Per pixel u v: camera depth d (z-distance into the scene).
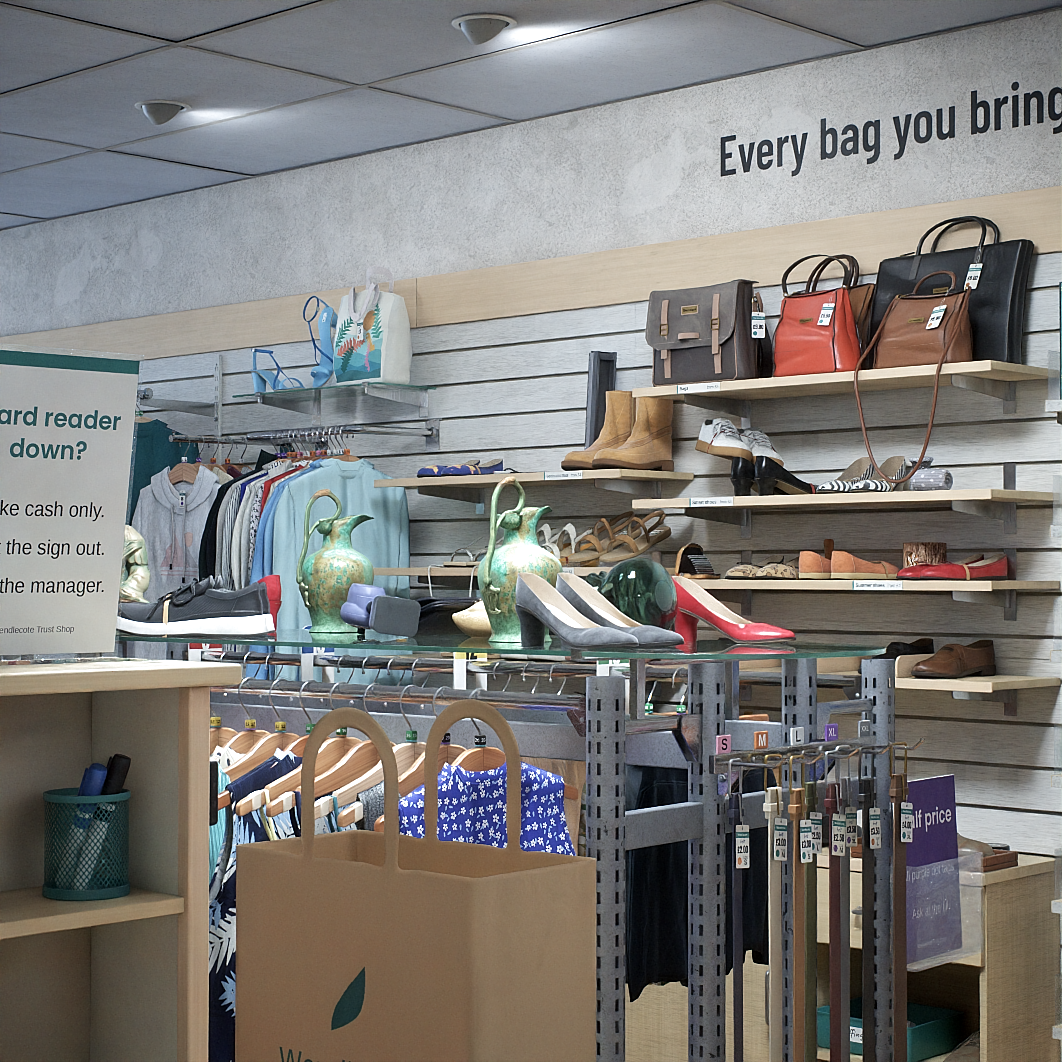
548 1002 1.584
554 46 5.078
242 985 1.697
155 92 5.545
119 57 5.183
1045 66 4.745
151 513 6.391
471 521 5.998
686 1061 4.979
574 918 1.608
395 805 1.583
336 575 3.963
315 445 6.481
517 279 5.866
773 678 3.616
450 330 6.070
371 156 6.350
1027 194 4.739
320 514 5.848
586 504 5.686
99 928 2.045
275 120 5.904
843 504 4.962
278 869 1.672
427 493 5.816
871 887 3.189
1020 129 4.788
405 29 4.903
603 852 2.879
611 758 2.882
